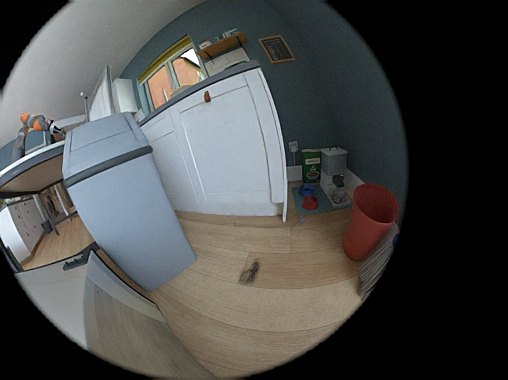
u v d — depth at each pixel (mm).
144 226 395
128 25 649
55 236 913
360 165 292
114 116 442
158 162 1003
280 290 241
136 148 384
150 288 373
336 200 436
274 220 645
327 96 523
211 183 796
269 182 593
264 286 295
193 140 753
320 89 542
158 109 773
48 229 1011
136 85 1616
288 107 800
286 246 432
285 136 911
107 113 805
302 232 451
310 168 768
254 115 521
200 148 748
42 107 801
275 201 596
